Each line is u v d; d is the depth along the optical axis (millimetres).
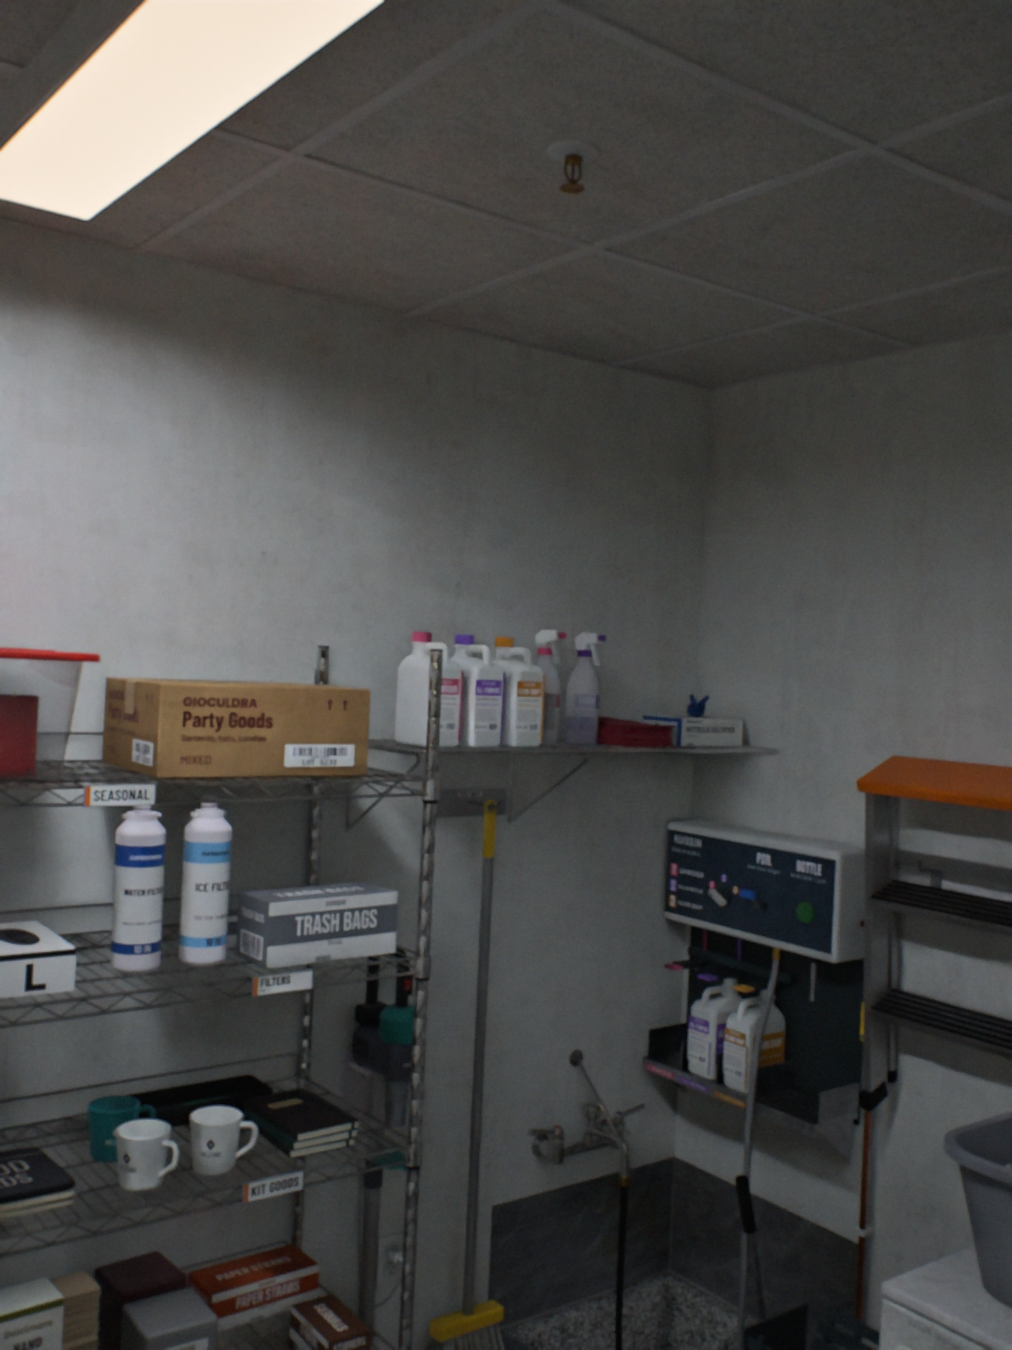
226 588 2600
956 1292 2133
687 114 1752
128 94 1592
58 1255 2439
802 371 3167
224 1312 2444
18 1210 1994
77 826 2433
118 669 2471
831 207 2072
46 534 2380
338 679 2763
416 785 2893
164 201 2184
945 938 2795
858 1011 2956
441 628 2920
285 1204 2727
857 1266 2907
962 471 2799
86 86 1575
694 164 1923
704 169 1940
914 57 1566
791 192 2016
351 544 2771
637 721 3123
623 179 1994
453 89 1710
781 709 3184
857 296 2542
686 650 3394
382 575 2821
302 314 2683
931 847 2830
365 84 1706
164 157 1789
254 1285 2481
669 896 3308
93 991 2462
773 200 2053
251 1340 2690
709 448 3412
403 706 2686
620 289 2568
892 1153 2885
